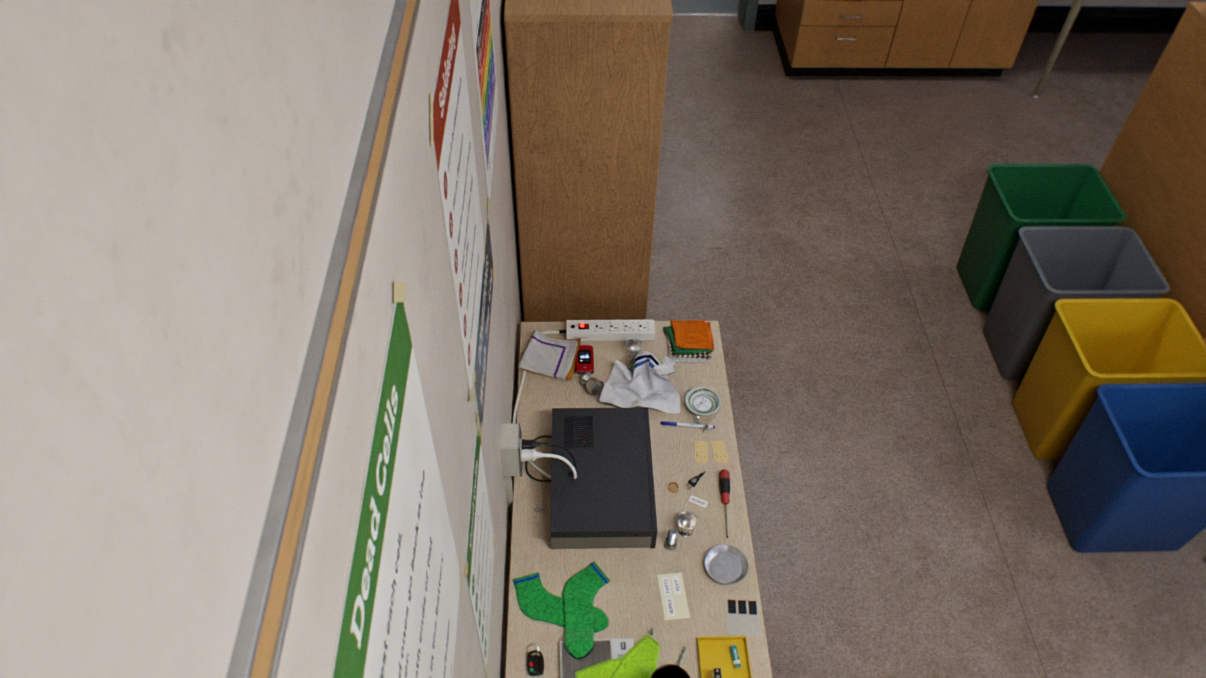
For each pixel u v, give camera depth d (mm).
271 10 497
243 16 454
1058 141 4525
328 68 614
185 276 384
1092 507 2862
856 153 4434
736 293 3782
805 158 4402
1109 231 3309
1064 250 3373
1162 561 2978
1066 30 4483
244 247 454
